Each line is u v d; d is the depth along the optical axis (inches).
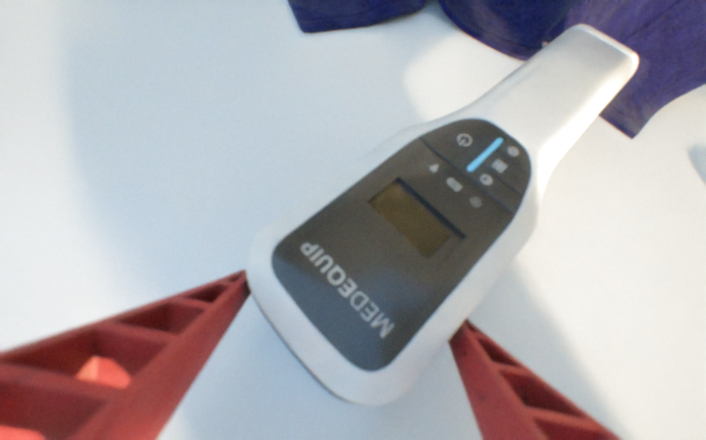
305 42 8.85
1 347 4.75
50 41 7.79
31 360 2.09
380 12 9.39
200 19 8.81
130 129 6.84
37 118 6.71
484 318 5.77
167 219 5.98
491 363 3.14
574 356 5.63
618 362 5.67
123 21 8.42
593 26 7.96
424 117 8.00
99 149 6.52
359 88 8.23
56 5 8.42
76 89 7.18
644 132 8.66
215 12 9.03
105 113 6.96
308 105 7.75
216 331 3.14
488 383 3.00
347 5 9.60
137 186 6.23
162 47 8.13
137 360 2.47
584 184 7.54
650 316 6.15
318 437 4.67
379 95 8.19
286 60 8.42
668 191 7.74
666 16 7.86
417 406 5.00
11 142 6.37
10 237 5.51
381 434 4.77
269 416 4.72
